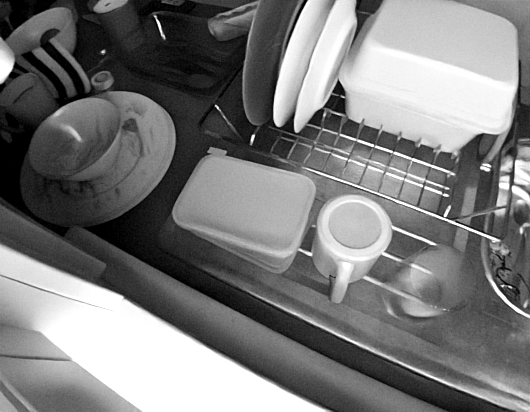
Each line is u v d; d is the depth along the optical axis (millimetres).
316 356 276
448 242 391
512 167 340
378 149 463
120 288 313
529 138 445
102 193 429
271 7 279
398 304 362
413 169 443
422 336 339
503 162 486
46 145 424
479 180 429
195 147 484
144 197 424
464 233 391
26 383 111
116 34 573
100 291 228
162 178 462
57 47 534
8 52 85
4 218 197
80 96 565
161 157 440
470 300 351
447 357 326
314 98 355
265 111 402
